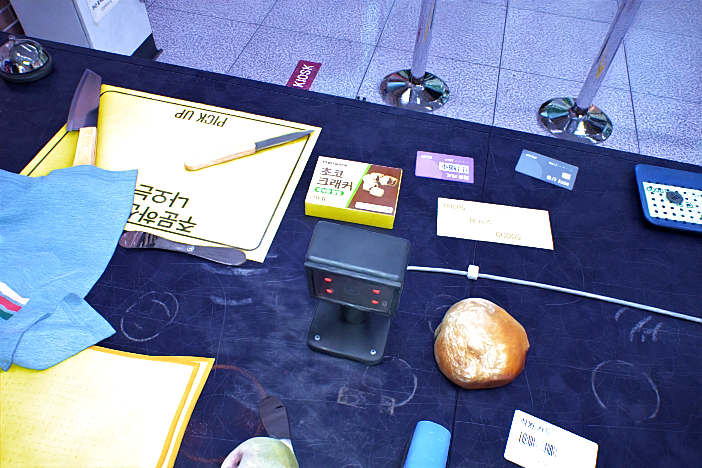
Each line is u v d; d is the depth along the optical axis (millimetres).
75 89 864
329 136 817
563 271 672
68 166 752
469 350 539
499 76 2483
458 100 2354
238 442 524
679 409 564
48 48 934
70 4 1917
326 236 501
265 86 890
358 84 2399
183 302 622
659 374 588
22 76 859
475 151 809
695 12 2945
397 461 519
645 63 2602
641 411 561
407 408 553
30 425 522
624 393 573
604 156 813
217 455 516
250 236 686
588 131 2199
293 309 622
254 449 456
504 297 644
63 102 842
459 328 552
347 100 875
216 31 2628
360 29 2693
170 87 878
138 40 2322
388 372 577
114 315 607
